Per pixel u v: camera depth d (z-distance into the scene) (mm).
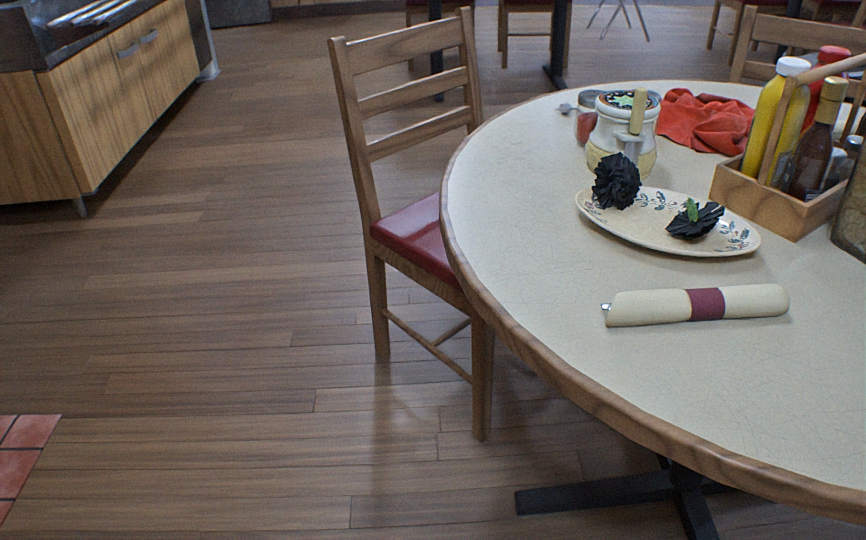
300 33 4711
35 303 1872
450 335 1447
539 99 1118
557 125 1011
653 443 494
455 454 1363
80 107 2128
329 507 1253
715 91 1155
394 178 2501
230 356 1650
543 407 1469
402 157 2666
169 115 3281
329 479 1314
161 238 2182
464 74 1425
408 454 1366
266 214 2294
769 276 646
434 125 1410
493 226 749
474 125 1496
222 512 1242
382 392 1529
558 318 602
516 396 1503
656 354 554
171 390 1544
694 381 523
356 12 5189
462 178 857
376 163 2627
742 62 1465
